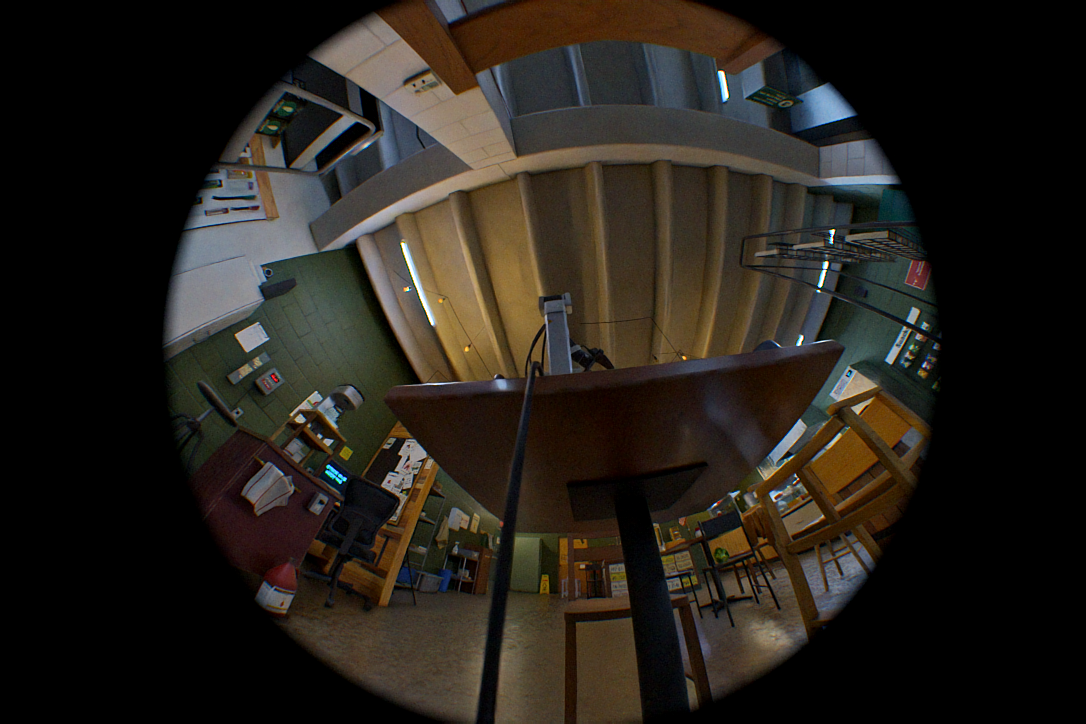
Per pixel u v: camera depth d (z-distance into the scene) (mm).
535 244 2085
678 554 2417
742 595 878
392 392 233
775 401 219
